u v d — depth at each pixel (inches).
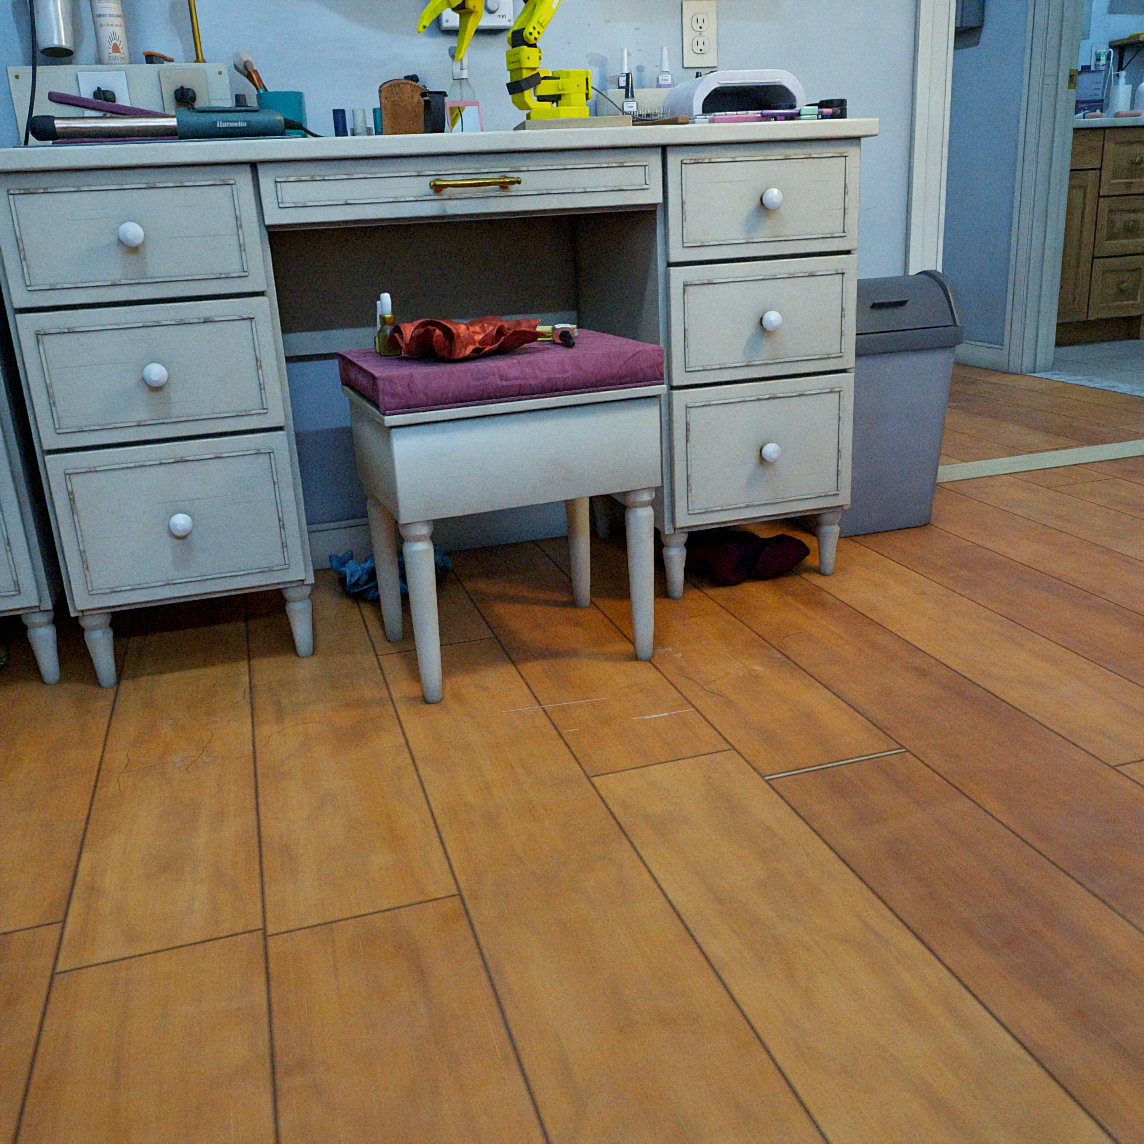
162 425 60.94
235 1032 37.30
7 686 66.74
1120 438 114.01
